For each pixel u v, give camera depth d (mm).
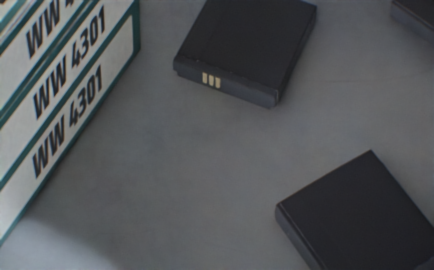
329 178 459
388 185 457
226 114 490
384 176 459
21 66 422
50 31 435
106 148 478
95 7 462
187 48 504
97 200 461
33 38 425
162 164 472
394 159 474
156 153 476
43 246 446
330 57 511
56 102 452
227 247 446
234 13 518
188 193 463
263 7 521
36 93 437
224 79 493
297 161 474
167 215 456
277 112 491
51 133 459
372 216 447
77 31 453
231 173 470
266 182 467
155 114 490
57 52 443
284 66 497
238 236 450
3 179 430
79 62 461
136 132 483
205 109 491
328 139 481
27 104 433
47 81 442
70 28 449
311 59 510
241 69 496
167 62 509
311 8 520
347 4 533
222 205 459
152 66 507
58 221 454
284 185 466
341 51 514
